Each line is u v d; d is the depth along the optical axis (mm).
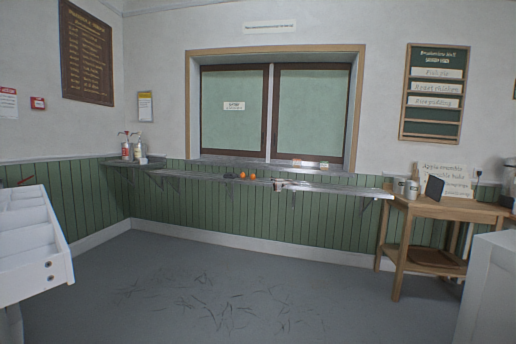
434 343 1192
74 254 1847
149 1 2125
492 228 1351
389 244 1909
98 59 1971
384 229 1875
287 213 2123
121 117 2341
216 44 2040
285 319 1369
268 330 1278
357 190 1660
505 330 771
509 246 795
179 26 2094
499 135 1618
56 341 1052
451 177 1659
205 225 2351
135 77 2288
